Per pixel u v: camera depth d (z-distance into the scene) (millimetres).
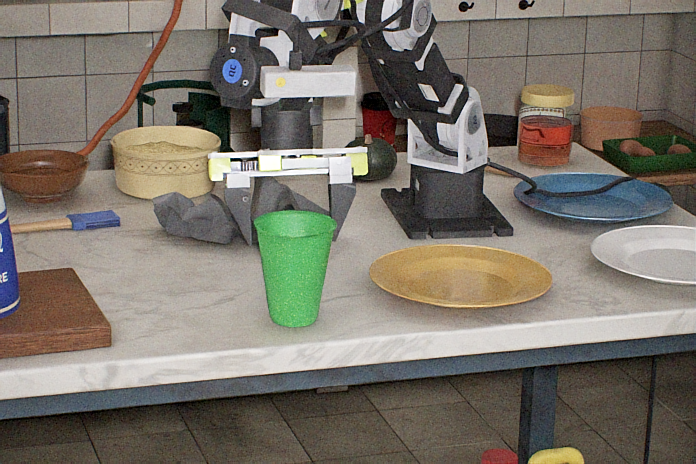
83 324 1734
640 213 2166
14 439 3501
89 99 3904
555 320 1852
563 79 4242
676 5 3697
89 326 1731
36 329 1718
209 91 3982
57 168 2247
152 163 2187
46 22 3307
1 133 3548
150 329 1795
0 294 1735
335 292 1913
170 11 3372
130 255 2011
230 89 1752
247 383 1812
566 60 4229
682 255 2049
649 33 4274
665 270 1997
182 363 1733
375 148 2301
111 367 1712
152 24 3370
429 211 2140
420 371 1869
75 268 1964
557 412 3699
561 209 2207
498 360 1894
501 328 1832
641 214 2159
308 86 1700
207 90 3980
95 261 1988
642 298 1922
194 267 1978
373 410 3684
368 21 1960
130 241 2058
